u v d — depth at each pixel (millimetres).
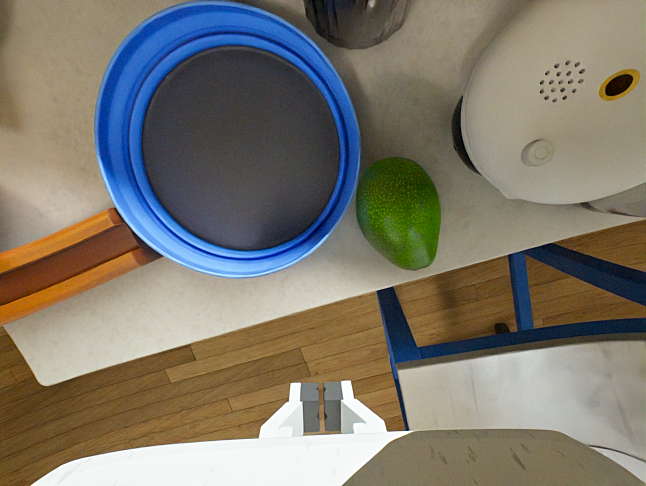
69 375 318
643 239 1040
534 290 1090
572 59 133
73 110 267
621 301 1082
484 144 150
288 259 261
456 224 268
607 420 409
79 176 278
